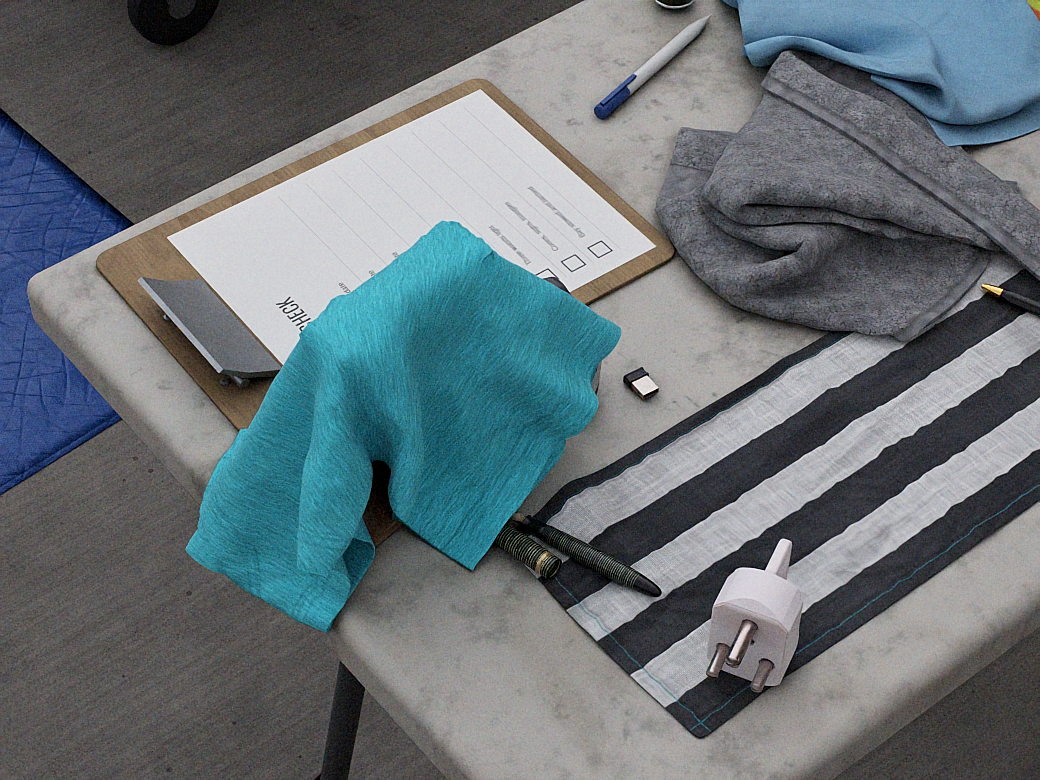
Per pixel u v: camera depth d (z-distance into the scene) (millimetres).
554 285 1264
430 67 2746
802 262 1399
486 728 1212
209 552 1282
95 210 2566
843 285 1432
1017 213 1454
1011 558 1293
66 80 2725
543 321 1248
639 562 1286
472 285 1209
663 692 1227
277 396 1204
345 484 1181
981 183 1468
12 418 2347
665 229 1470
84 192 2587
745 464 1339
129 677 2127
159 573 2212
